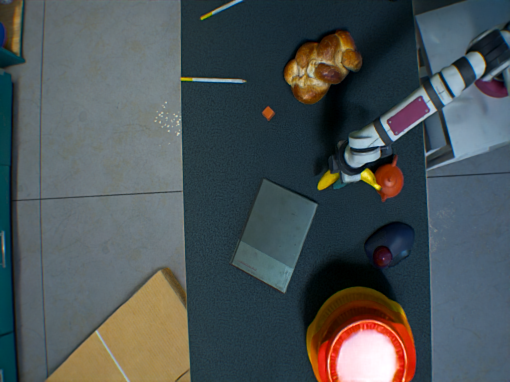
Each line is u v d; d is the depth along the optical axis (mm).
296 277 1206
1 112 2077
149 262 2101
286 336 1202
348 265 1188
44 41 2250
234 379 1216
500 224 1880
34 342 2173
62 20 2241
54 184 2196
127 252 2119
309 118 1223
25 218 2213
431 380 1140
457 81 740
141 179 2127
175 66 2131
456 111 1212
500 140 1190
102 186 2155
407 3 1199
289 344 1199
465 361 1871
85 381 2011
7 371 2010
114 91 2172
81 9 2227
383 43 1204
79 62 2211
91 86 2193
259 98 1245
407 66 1191
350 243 1190
